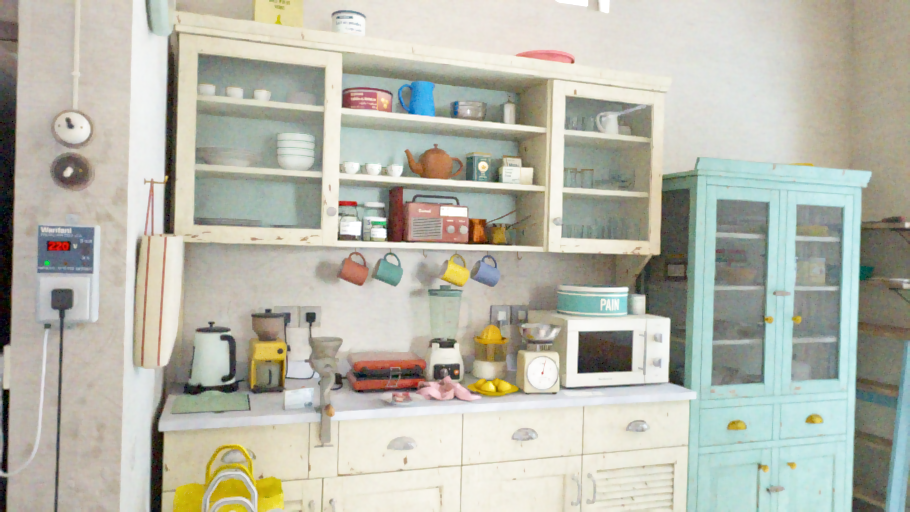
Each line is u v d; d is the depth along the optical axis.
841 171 2.928
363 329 2.693
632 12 3.093
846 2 3.533
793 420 2.896
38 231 1.280
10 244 1.526
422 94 2.549
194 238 2.177
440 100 2.752
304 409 2.119
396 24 2.720
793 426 2.897
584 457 2.431
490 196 2.833
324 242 2.318
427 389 2.296
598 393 2.473
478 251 2.854
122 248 1.370
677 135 3.187
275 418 2.040
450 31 2.798
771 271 2.843
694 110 3.218
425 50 2.414
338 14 2.451
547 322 2.665
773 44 3.373
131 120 1.393
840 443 2.990
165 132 2.171
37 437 1.304
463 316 2.836
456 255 2.549
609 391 2.521
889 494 3.085
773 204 2.841
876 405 3.373
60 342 1.272
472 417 2.282
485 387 2.383
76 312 1.295
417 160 2.723
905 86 3.270
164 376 2.382
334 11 2.460
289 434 2.078
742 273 2.840
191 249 2.473
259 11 2.334
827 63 3.495
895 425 3.105
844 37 3.532
